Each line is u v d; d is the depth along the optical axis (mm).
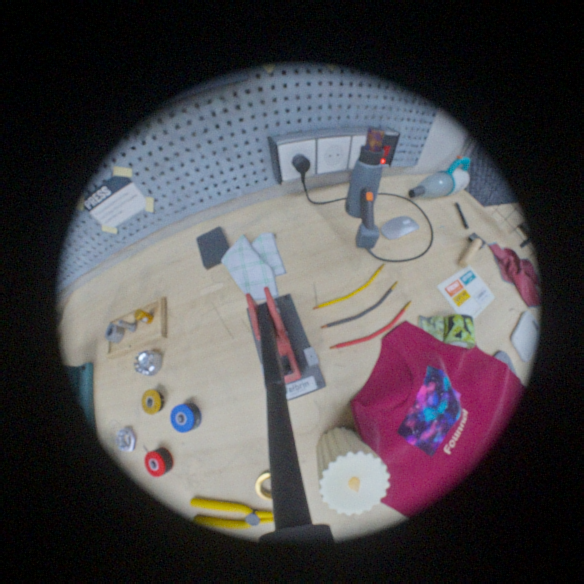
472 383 227
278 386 104
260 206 458
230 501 190
